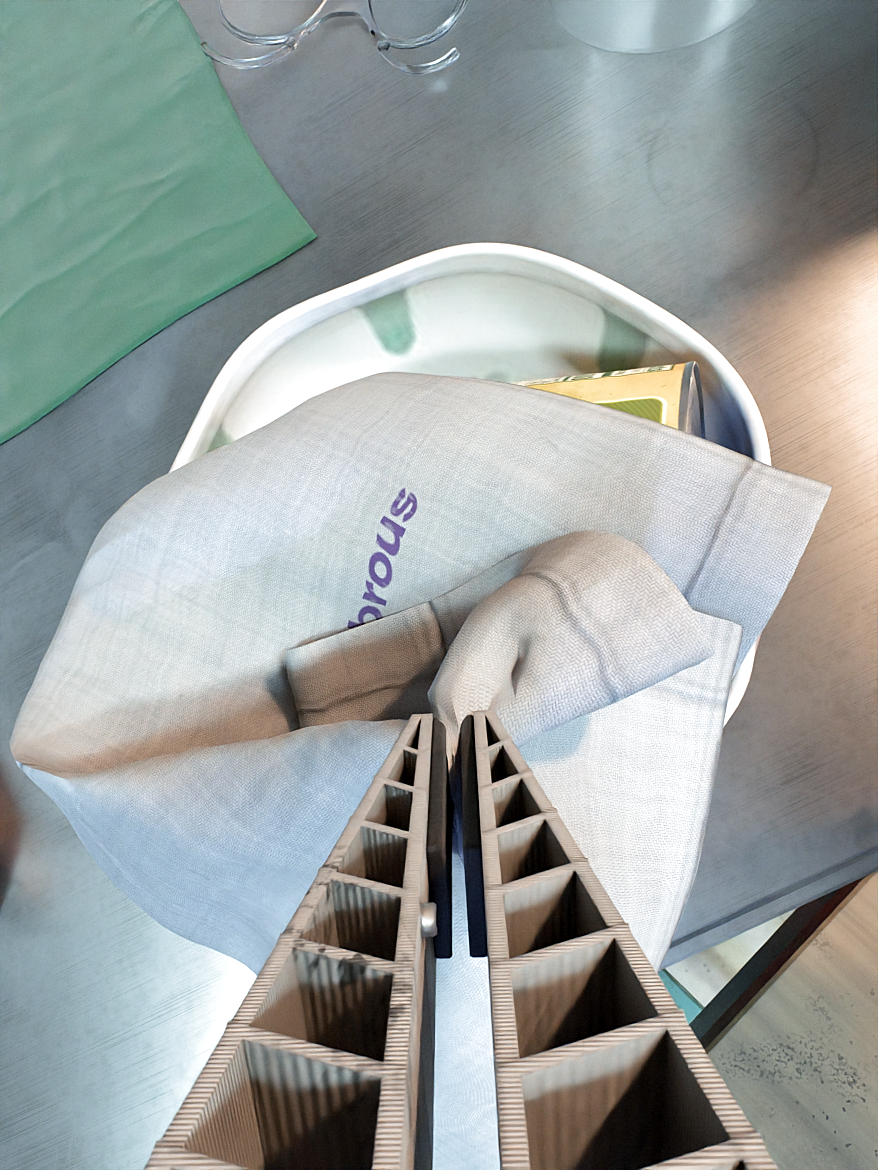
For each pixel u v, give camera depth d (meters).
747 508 0.152
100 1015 0.269
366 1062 0.052
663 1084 0.055
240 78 0.339
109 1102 0.262
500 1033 0.054
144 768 0.162
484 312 0.247
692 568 0.155
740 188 0.275
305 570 0.191
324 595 0.192
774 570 0.152
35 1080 0.270
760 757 0.237
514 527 0.166
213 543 0.200
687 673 0.158
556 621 0.117
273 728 0.203
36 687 0.212
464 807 0.089
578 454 0.163
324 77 0.328
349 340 0.255
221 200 0.327
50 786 0.178
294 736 0.140
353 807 0.132
